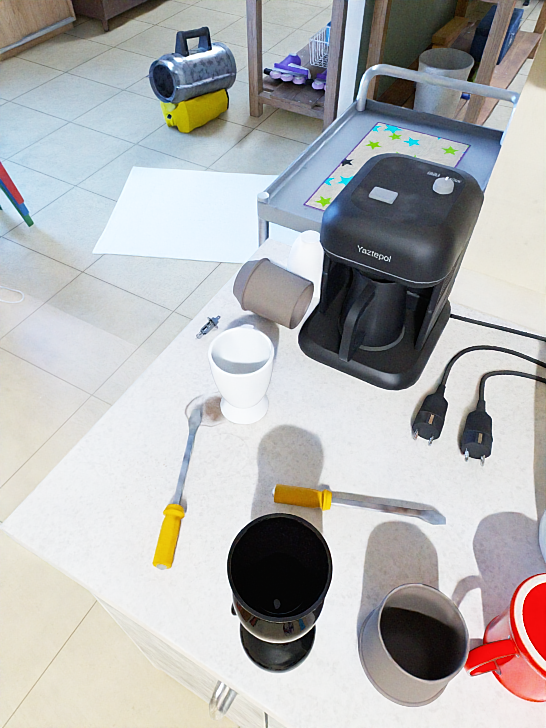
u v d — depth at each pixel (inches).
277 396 29.37
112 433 27.84
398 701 19.52
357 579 23.14
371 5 98.36
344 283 33.15
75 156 112.64
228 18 162.59
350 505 24.61
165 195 103.50
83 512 25.08
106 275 88.89
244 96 130.56
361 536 24.35
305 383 29.95
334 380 30.09
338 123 52.30
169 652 33.55
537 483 26.08
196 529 24.54
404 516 24.96
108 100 128.76
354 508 25.20
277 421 28.31
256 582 19.73
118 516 24.95
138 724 49.52
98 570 23.39
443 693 20.54
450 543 24.17
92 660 52.76
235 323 32.93
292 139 117.59
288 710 20.16
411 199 25.14
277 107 119.31
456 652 18.84
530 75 26.92
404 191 25.56
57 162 111.08
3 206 101.09
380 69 53.36
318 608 17.09
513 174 30.51
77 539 24.27
